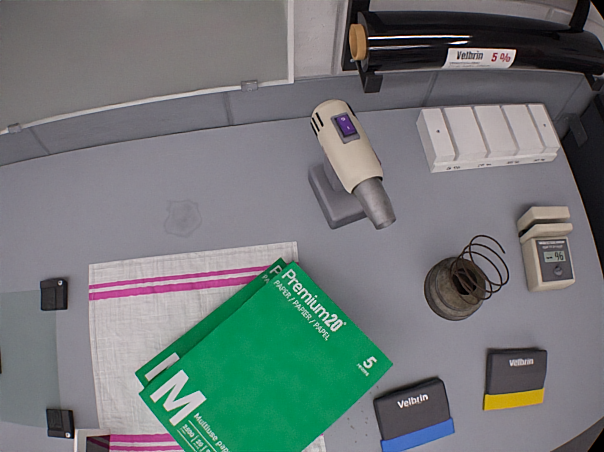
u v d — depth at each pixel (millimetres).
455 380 734
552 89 917
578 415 688
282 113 922
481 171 886
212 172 887
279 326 653
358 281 804
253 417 604
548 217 767
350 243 830
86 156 907
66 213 858
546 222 785
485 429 697
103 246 831
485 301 785
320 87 858
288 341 645
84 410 715
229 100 859
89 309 784
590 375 718
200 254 823
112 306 787
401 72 839
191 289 799
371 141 911
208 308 786
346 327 652
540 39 613
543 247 769
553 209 772
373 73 679
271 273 745
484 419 705
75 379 736
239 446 589
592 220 1012
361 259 819
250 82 792
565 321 764
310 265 816
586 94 934
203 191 872
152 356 753
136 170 891
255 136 917
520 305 780
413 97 919
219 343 644
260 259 819
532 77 874
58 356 751
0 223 851
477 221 845
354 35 660
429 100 934
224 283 803
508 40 611
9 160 903
